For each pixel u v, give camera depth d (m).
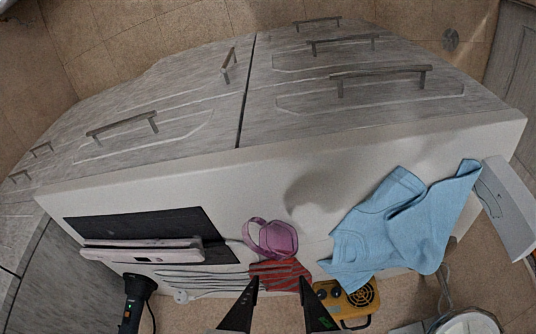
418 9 0.763
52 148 0.528
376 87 0.311
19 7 0.522
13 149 0.594
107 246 0.333
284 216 0.291
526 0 0.413
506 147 0.220
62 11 0.699
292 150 0.235
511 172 0.201
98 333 0.340
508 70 0.720
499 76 0.794
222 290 0.477
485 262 0.404
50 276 0.283
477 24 0.746
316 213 0.288
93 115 0.657
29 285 0.229
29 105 0.683
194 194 0.264
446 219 0.293
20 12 0.537
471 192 0.278
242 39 0.731
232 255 0.355
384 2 0.766
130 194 0.266
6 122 0.558
